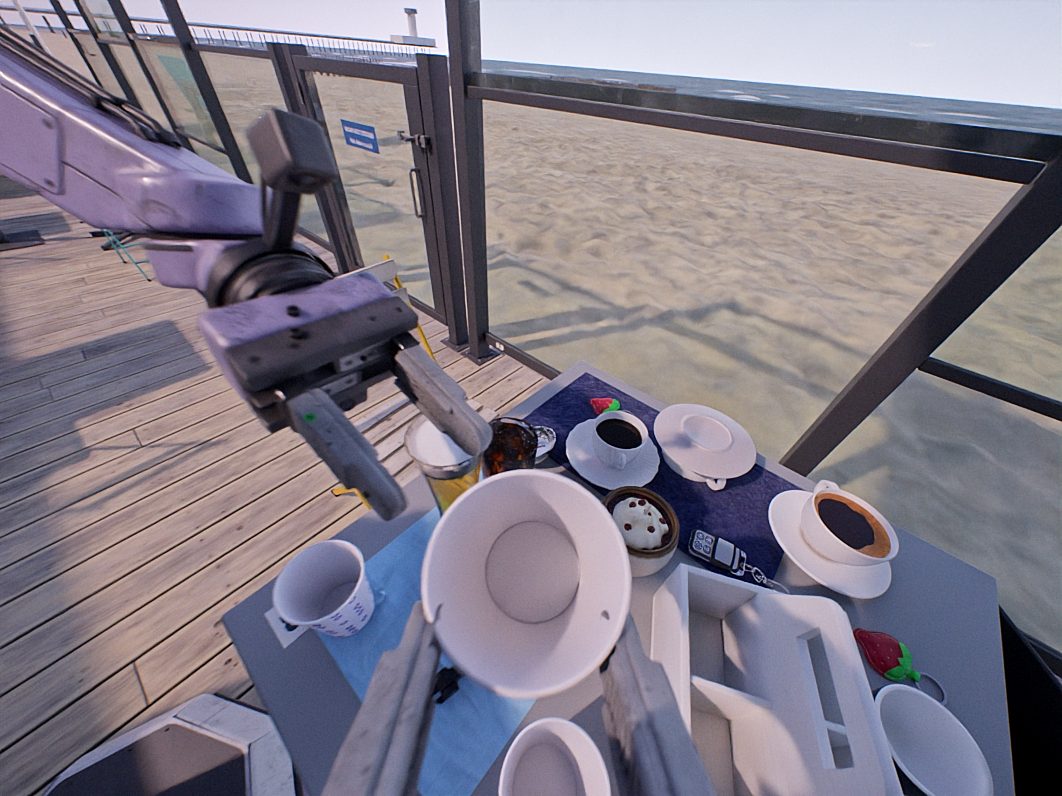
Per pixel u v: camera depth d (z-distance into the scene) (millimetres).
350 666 372
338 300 201
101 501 1273
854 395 910
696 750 96
